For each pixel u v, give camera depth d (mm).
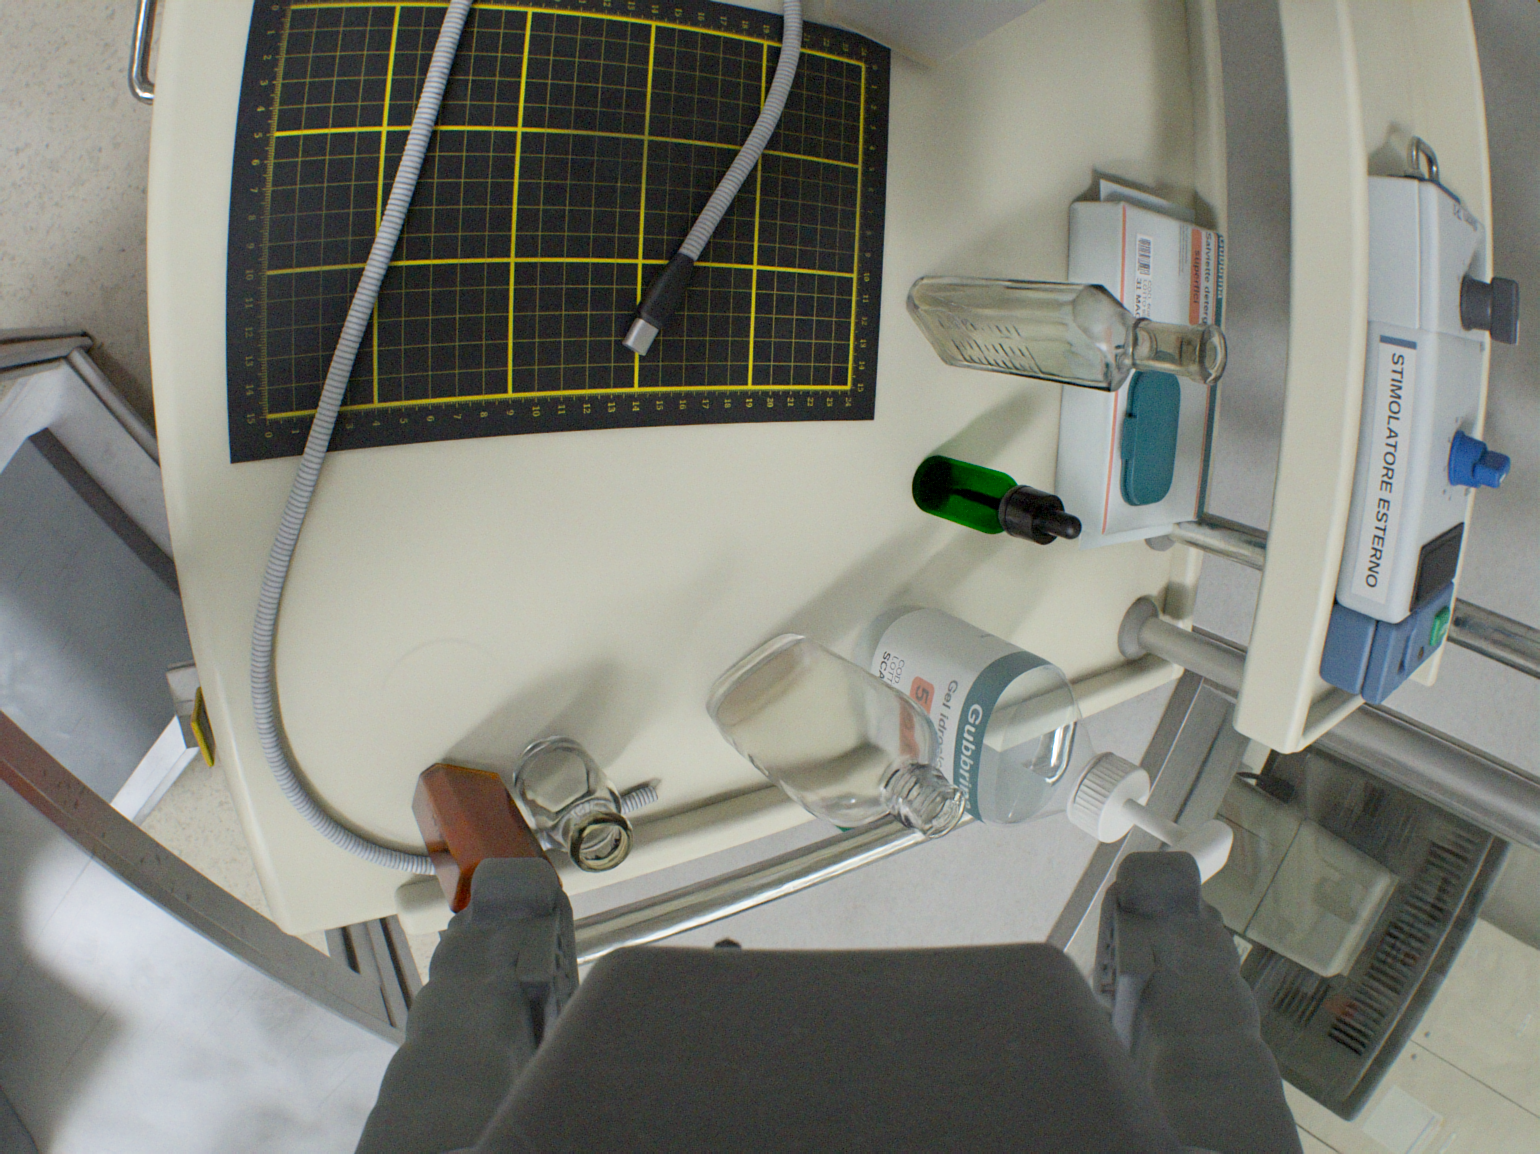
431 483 304
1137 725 722
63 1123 283
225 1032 328
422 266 275
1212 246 431
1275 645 310
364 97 242
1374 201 244
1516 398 487
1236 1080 80
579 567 345
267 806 303
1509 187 493
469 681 335
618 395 328
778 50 311
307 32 221
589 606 352
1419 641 309
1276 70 731
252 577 278
